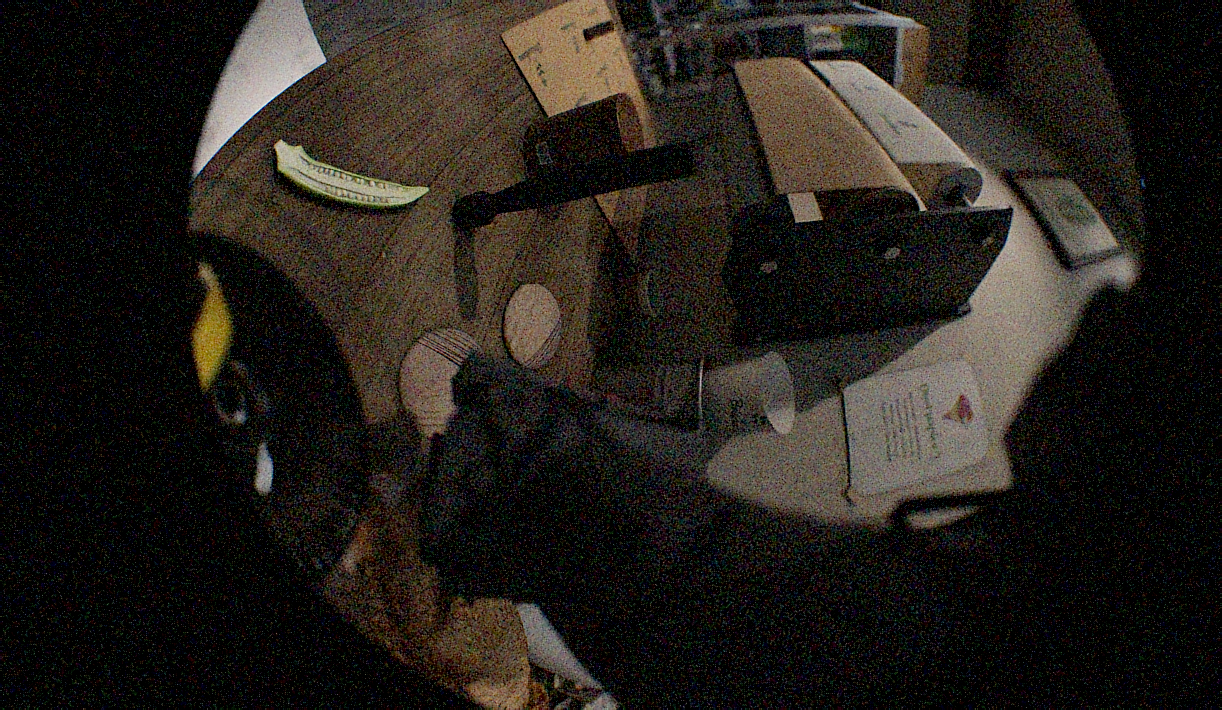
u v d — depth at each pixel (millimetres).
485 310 254
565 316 386
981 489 231
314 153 98
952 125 802
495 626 67
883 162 338
